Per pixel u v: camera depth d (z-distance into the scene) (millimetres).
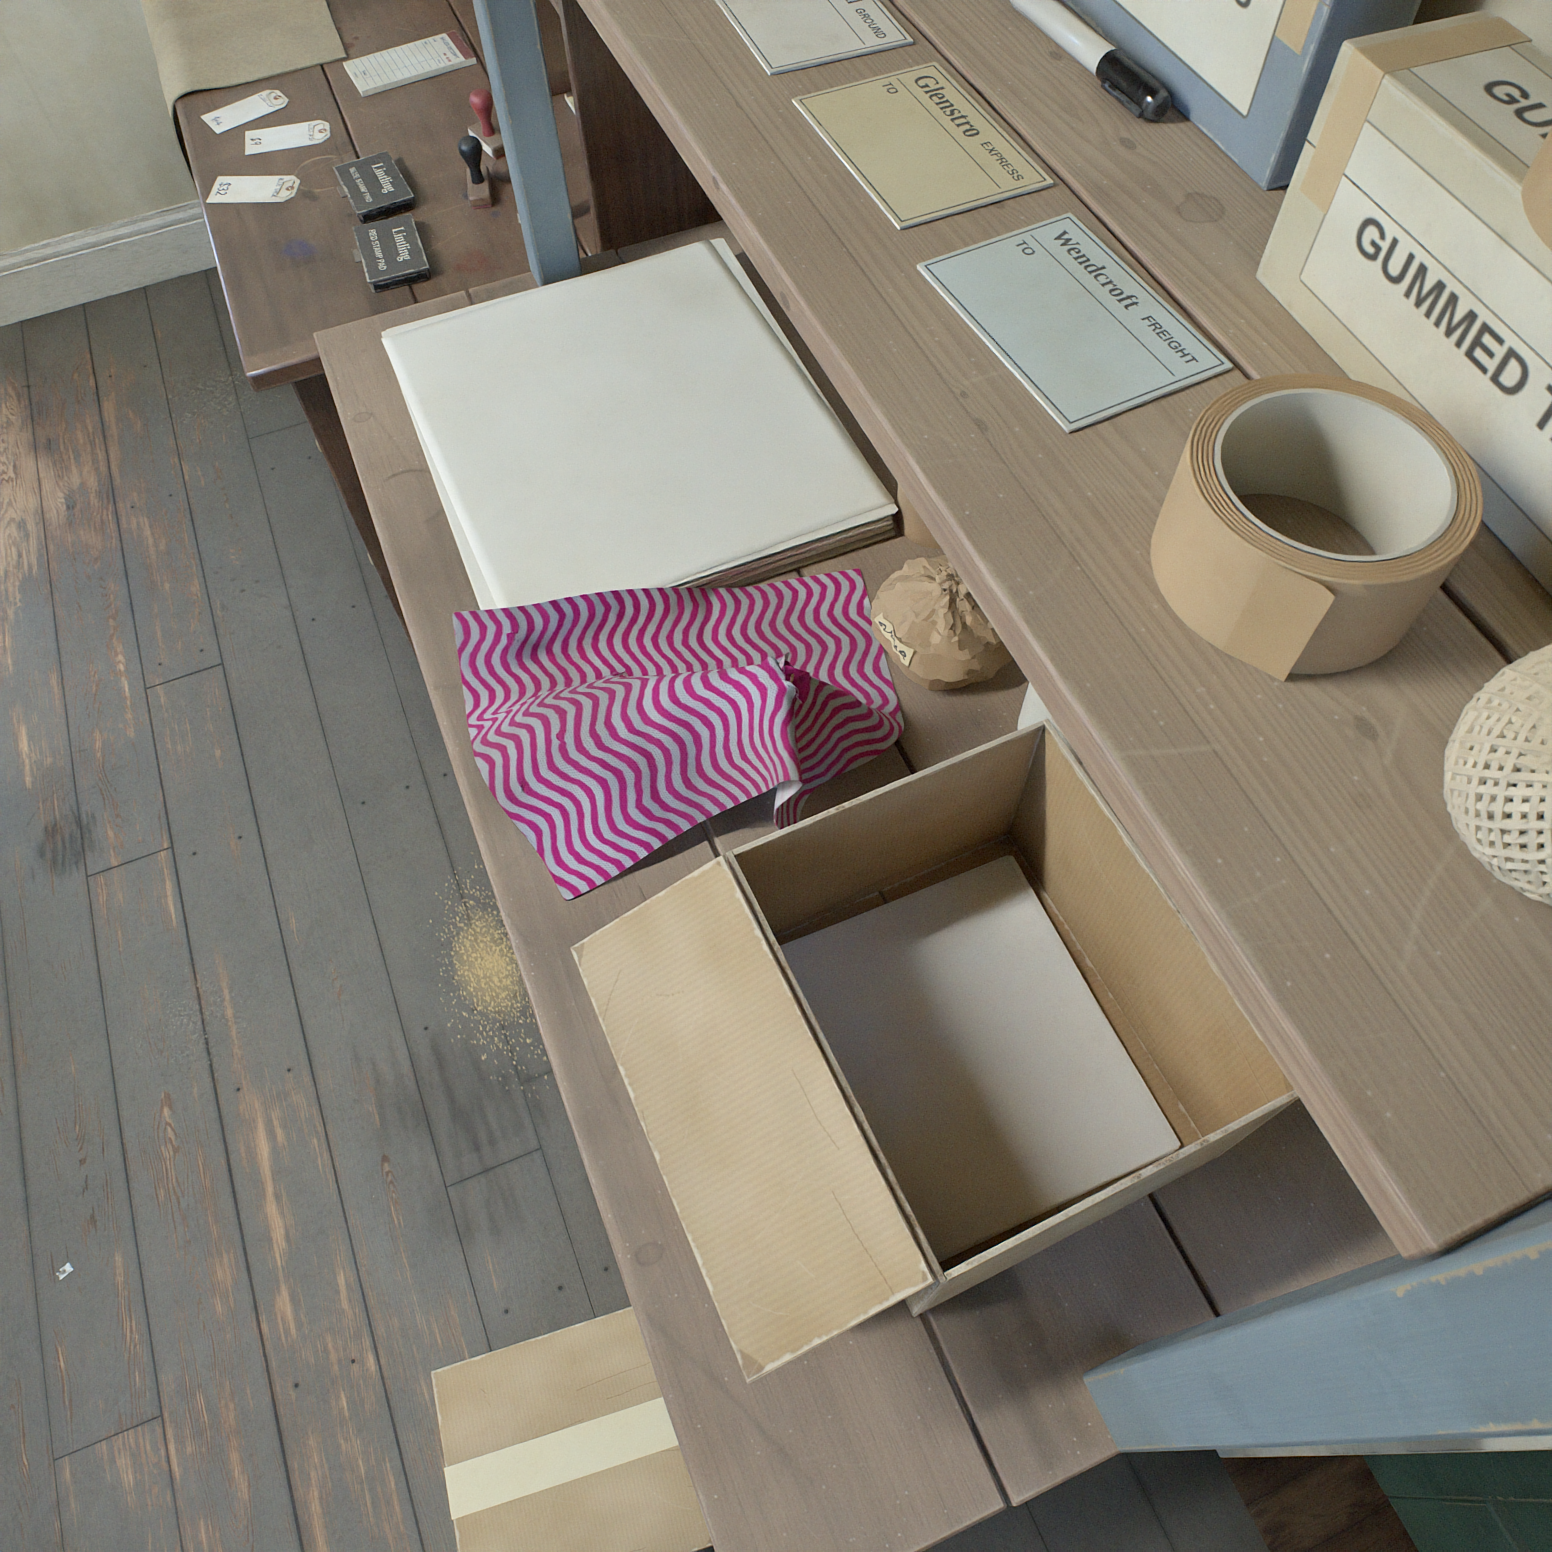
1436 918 347
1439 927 346
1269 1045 345
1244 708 387
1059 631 404
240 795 1886
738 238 545
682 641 951
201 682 2003
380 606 2081
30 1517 1374
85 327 2496
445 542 1014
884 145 551
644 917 685
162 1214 1554
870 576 986
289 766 1913
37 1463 1403
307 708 1971
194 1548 1357
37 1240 1538
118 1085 1645
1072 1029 774
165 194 2441
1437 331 417
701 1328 693
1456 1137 314
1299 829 363
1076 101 572
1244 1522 1352
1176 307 491
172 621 2073
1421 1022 331
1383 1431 355
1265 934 346
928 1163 732
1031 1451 657
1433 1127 316
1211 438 384
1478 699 340
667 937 675
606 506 991
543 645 934
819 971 798
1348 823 364
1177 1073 740
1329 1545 1338
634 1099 647
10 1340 1475
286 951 1746
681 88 584
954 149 548
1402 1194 307
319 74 1595
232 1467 1400
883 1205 582
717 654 945
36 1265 1522
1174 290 498
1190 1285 700
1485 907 349
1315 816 365
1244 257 507
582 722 818
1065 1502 1367
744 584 981
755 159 551
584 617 932
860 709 850
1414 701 387
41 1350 1469
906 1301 695
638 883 844
